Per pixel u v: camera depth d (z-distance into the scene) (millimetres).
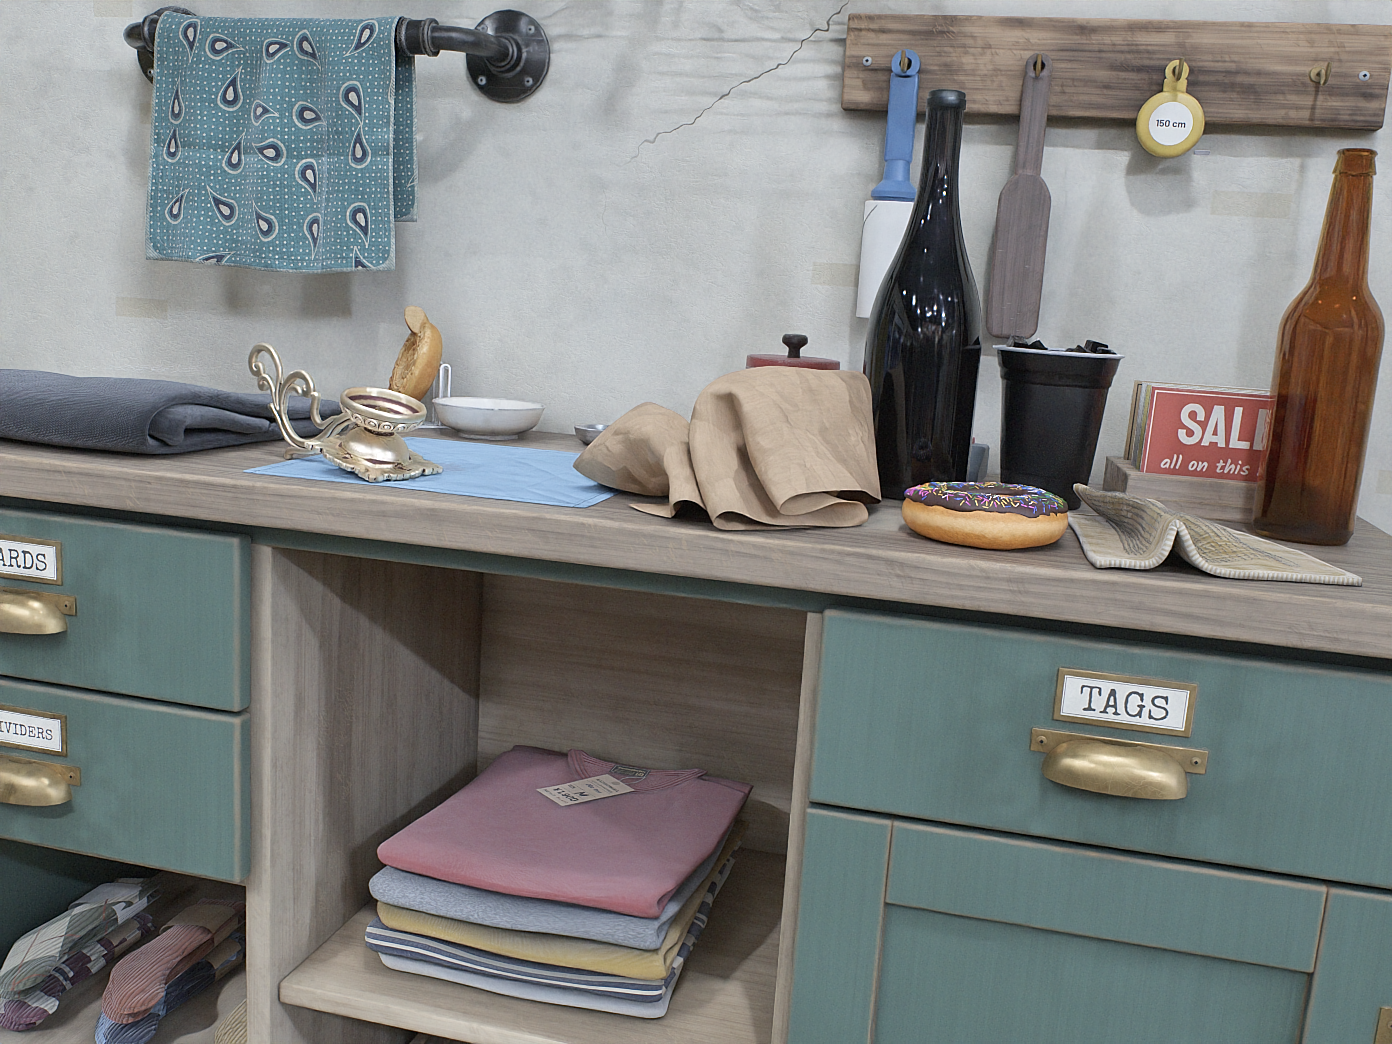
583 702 1286
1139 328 1118
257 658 919
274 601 915
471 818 1069
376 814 1110
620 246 1217
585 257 1226
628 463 881
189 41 1173
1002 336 1109
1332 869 744
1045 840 790
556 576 852
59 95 1334
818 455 826
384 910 982
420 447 1081
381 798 1116
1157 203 1098
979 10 1107
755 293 1193
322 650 989
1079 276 1123
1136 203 1102
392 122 1139
